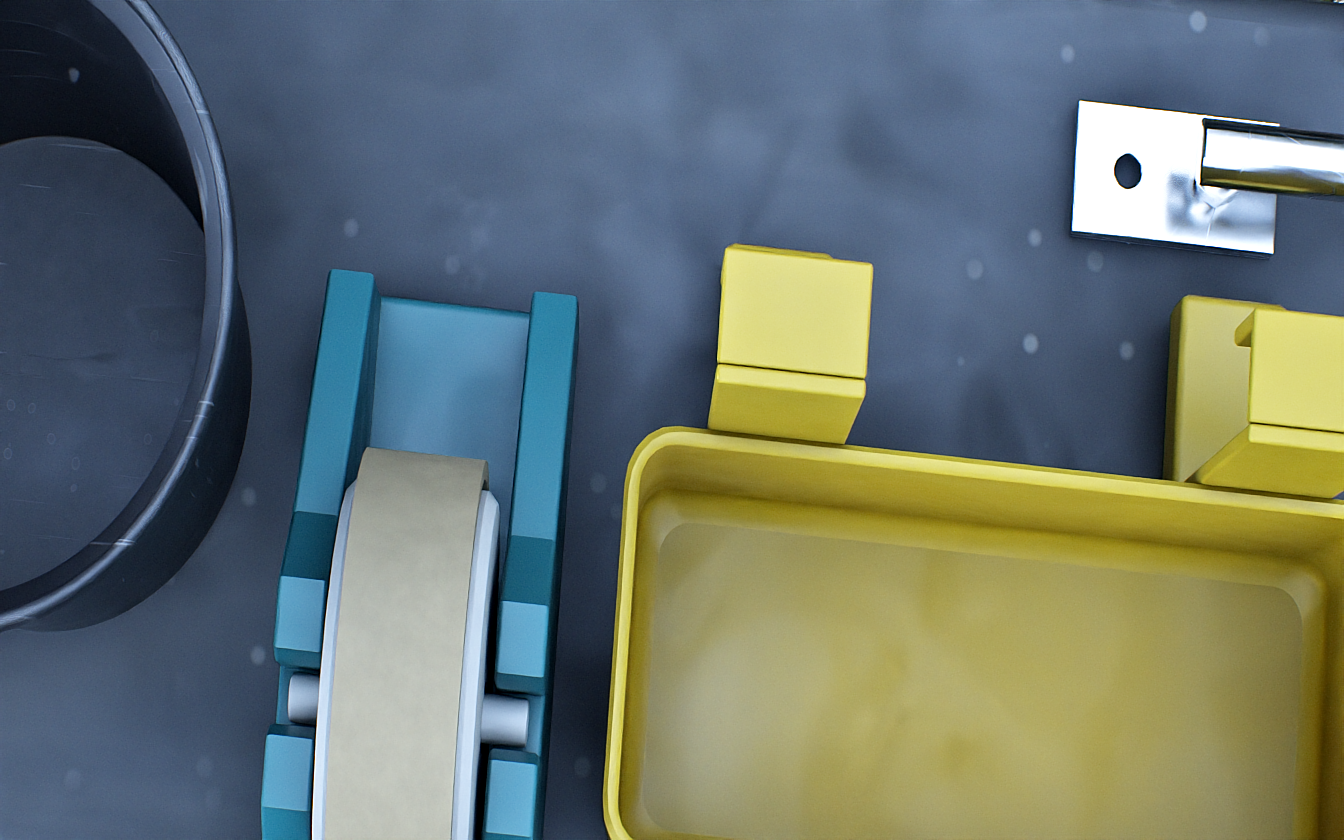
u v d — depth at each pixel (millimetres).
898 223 747
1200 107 750
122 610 728
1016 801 731
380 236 745
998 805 730
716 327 744
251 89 748
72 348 738
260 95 748
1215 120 716
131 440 736
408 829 630
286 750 653
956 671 733
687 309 744
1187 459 720
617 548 738
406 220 746
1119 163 748
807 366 619
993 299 745
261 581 737
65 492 735
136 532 617
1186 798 731
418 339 735
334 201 746
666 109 749
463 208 746
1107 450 742
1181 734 732
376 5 751
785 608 734
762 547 736
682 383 742
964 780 731
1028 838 730
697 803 730
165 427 736
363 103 748
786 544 736
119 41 645
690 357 743
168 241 741
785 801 730
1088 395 743
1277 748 732
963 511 718
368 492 646
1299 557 731
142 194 742
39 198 741
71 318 739
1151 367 744
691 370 743
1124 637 734
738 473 700
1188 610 735
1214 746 732
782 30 751
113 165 742
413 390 734
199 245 741
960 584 735
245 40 749
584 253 745
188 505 682
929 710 732
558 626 737
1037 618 735
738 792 730
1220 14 752
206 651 735
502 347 735
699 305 744
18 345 738
